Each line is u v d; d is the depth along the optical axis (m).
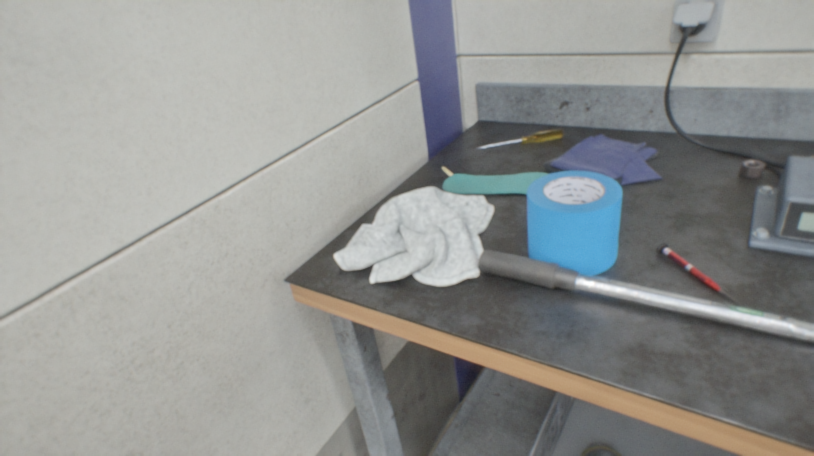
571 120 1.132
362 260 0.759
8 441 0.552
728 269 0.660
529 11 1.082
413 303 0.690
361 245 0.775
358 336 0.855
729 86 0.961
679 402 0.503
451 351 0.658
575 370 0.554
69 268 0.570
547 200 0.672
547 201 0.669
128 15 0.574
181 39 0.631
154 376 0.684
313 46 0.818
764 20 0.885
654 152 0.958
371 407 0.943
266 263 0.817
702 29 0.867
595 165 0.924
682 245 0.716
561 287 0.661
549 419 1.155
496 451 1.282
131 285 0.633
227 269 0.753
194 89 0.657
